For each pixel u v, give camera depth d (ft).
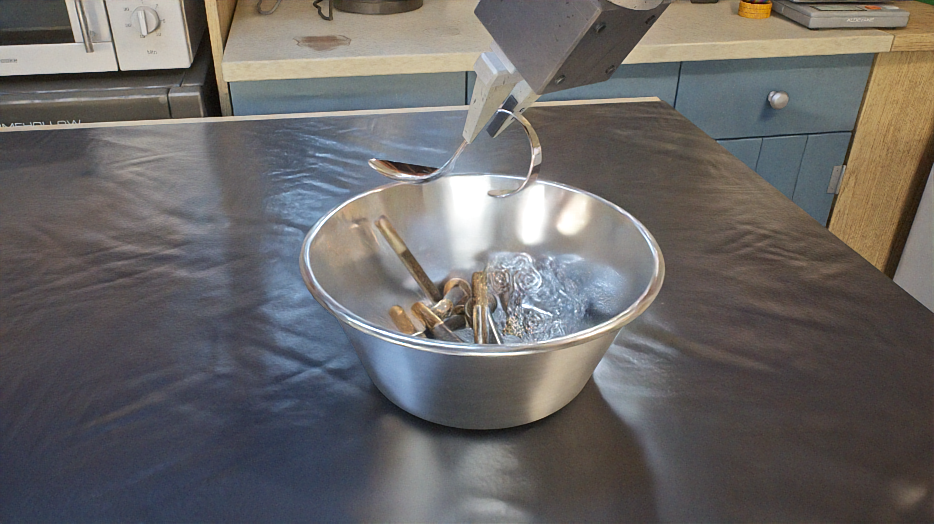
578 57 1.245
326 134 3.247
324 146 3.129
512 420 1.647
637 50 4.277
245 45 4.162
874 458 1.630
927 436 1.690
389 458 1.613
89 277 2.226
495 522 1.470
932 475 1.589
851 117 4.892
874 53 4.693
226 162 2.974
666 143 3.204
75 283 2.197
